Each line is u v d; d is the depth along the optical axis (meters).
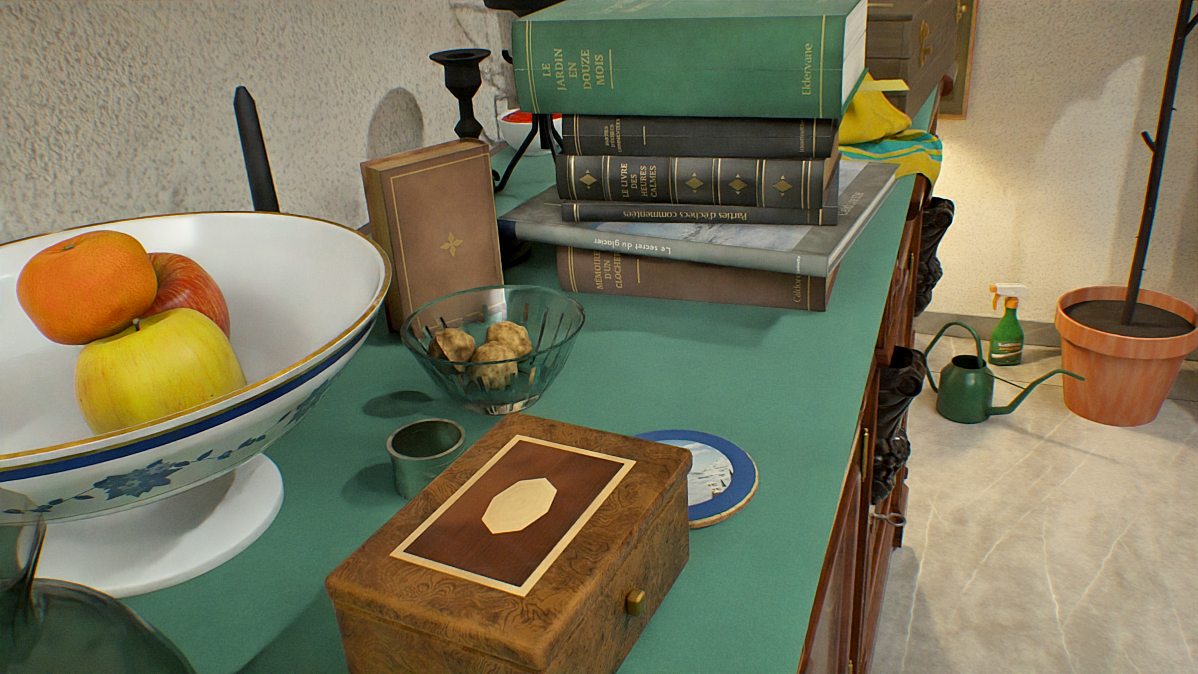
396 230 0.704
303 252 0.609
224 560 0.516
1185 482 2.085
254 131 0.711
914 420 2.375
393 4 1.050
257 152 0.716
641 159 0.744
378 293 0.495
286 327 0.595
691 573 0.484
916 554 1.928
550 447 0.464
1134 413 2.268
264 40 0.871
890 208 0.949
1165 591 1.793
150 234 0.629
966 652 1.689
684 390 0.651
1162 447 2.208
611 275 0.788
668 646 0.441
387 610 0.377
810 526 0.512
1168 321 2.286
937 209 1.603
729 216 0.739
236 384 0.483
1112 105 2.374
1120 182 2.440
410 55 1.091
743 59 0.671
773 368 0.671
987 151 2.522
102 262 0.470
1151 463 2.155
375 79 1.034
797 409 0.620
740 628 0.448
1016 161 2.507
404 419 0.641
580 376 0.679
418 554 0.397
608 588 0.396
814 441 0.585
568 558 0.390
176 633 0.468
